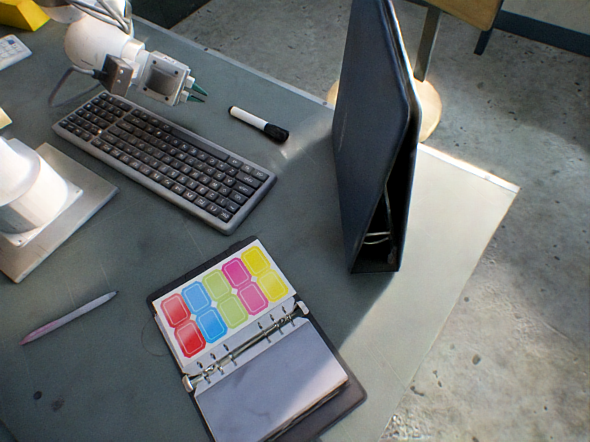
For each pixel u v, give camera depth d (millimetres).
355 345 506
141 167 665
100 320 544
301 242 593
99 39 594
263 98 772
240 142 712
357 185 475
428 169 654
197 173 648
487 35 1842
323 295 545
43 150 716
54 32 943
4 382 507
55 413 483
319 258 577
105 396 490
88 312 552
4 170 551
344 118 567
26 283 582
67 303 561
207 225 619
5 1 908
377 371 488
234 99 775
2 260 594
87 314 550
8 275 580
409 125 337
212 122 744
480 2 839
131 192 664
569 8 1790
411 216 606
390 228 537
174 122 750
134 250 602
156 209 642
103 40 596
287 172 668
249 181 635
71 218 629
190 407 478
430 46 1034
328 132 712
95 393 493
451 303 529
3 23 972
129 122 731
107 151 684
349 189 528
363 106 441
